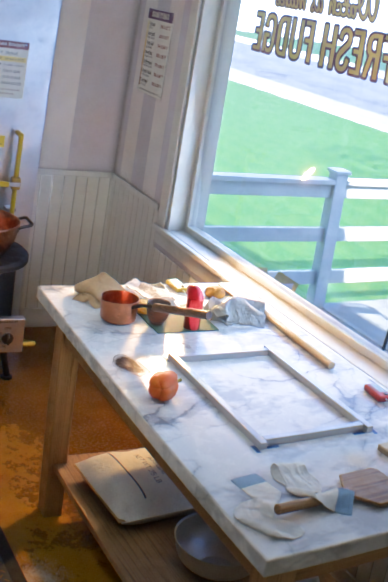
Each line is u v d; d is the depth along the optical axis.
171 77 4.054
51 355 4.142
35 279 4.408
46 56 4.235
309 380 2.377
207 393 2.202
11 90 4.166
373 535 1.676
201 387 2.231
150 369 2.315
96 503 2.600
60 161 4.383
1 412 3.477
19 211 4.292
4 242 3.682
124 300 2.682
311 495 1.742
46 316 4.467
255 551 1.570
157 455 2.107
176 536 2.367
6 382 3.758
